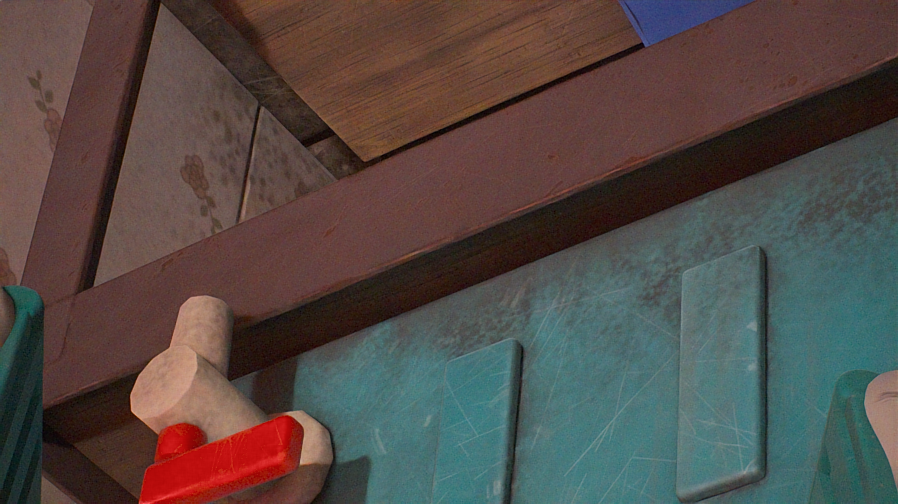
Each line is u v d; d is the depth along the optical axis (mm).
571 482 634
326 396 719
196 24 1061
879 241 620
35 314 174
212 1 954
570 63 963
